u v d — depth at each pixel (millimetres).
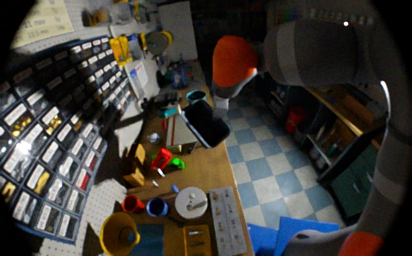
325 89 1196
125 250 308
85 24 420
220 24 4244
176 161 724
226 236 444
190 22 2156
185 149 850
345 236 213
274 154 1741
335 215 979
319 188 1259
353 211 788
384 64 74
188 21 2138
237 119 2373
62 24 287
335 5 894
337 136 1244
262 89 2642
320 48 144
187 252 429
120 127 737
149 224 522
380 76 92
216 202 557
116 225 375
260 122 2244
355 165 830
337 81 176
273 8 2119
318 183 1307
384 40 60
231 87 394
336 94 1128
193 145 850
